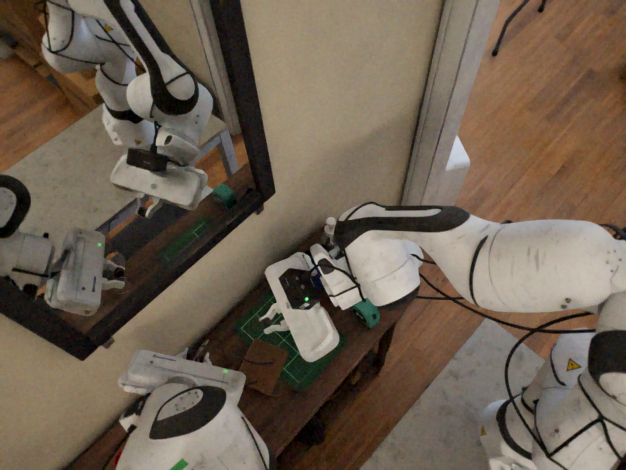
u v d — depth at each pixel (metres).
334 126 1.075
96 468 1.053
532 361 1.138
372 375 1.738
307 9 0.773
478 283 0.581
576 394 0.679
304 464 1.772
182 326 1.095
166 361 0.846
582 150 2.440
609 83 2.659
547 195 2.314
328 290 0.872
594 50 2.791
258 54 0.749
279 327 0.886
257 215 1.051
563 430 0.697
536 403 0.798
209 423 0.628
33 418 0.873
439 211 0.652
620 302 0.490
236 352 1.169
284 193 1.085
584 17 2.934
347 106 1.066
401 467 1.037
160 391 0.751
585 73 2.703
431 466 1.036
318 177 1.168
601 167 2.384
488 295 0.577
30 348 0.756
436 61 1.241
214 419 0.632
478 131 2.524
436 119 1.393
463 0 1.077
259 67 0.769
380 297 0.781
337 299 0.862
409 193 1.752
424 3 1.053
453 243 0.609
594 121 2.530
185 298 1.029
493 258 0.559
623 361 0.451
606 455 0.674
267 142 0.912
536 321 2.009
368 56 1.006
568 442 0.665
